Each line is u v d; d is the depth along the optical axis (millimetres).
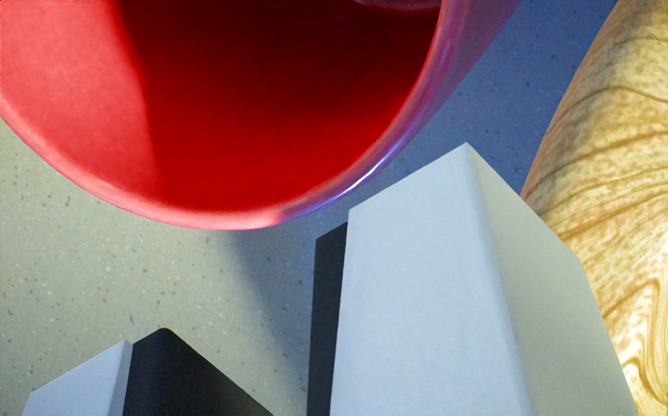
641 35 221
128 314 449
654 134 223
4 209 457
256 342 433
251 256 425
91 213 444
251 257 425
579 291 63
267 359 433
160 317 444
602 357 60
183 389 67
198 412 67
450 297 56
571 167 230
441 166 62
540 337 55
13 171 451
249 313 431
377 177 401
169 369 67
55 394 70
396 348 56
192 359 69
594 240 231
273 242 421
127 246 442
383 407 55
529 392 51
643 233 227
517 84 377
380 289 59
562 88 373
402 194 63
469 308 55
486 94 381
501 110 381
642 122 223
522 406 50
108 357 69
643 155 224
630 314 232
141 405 66
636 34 221
